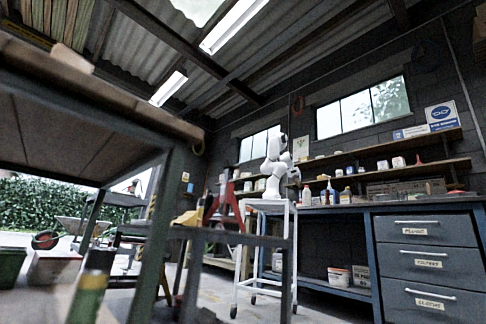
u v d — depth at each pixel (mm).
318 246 2523
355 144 2577
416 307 1310
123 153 805
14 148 876
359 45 2975
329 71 3226
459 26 2161
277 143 1949
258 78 3749
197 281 562
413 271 1371
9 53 376
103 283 524
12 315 578
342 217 2322
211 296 1909
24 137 748
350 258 2235
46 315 600
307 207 2034
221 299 1846
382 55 2677
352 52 3031
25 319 563
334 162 2643
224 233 649
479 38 1771
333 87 3079
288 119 3522
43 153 902
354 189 2423
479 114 1847
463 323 1159
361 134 2560
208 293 2003
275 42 2774
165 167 604
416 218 1442
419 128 1964
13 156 990
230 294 2049
